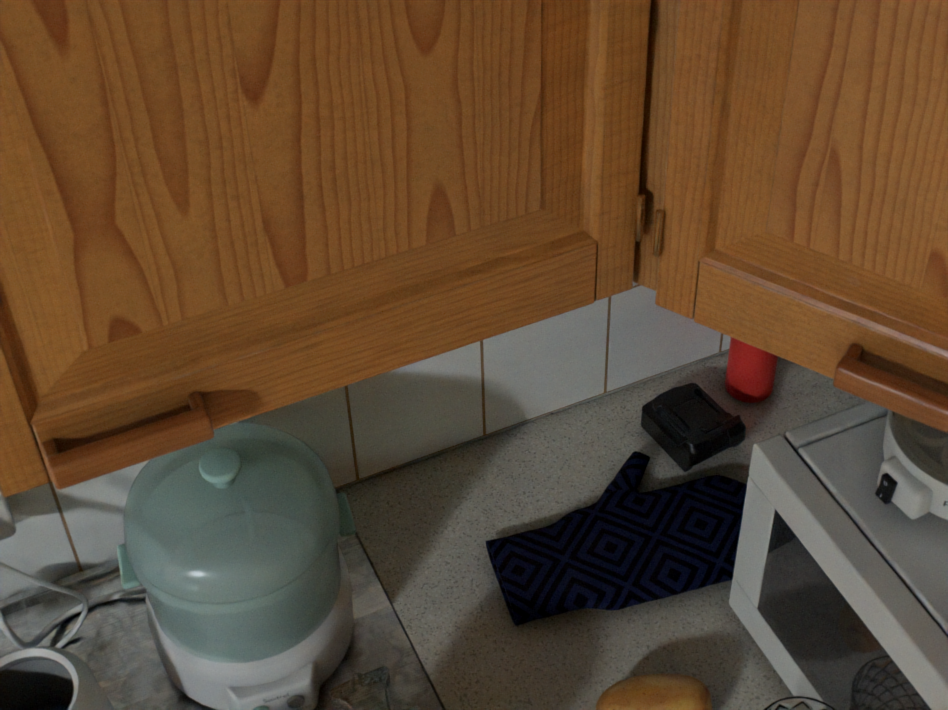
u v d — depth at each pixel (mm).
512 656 1464
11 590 1517
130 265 941
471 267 1080
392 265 1041
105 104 859
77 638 1495
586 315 1618
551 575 1503
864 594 1209
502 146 1008
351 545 1570
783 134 976
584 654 1464
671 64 1017
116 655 1479
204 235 950
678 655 1460
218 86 883
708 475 1626
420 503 1609
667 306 1138
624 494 1578
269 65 889
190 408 1037
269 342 1036
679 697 1367
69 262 920
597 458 1649
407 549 1564
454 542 1569
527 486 1622
